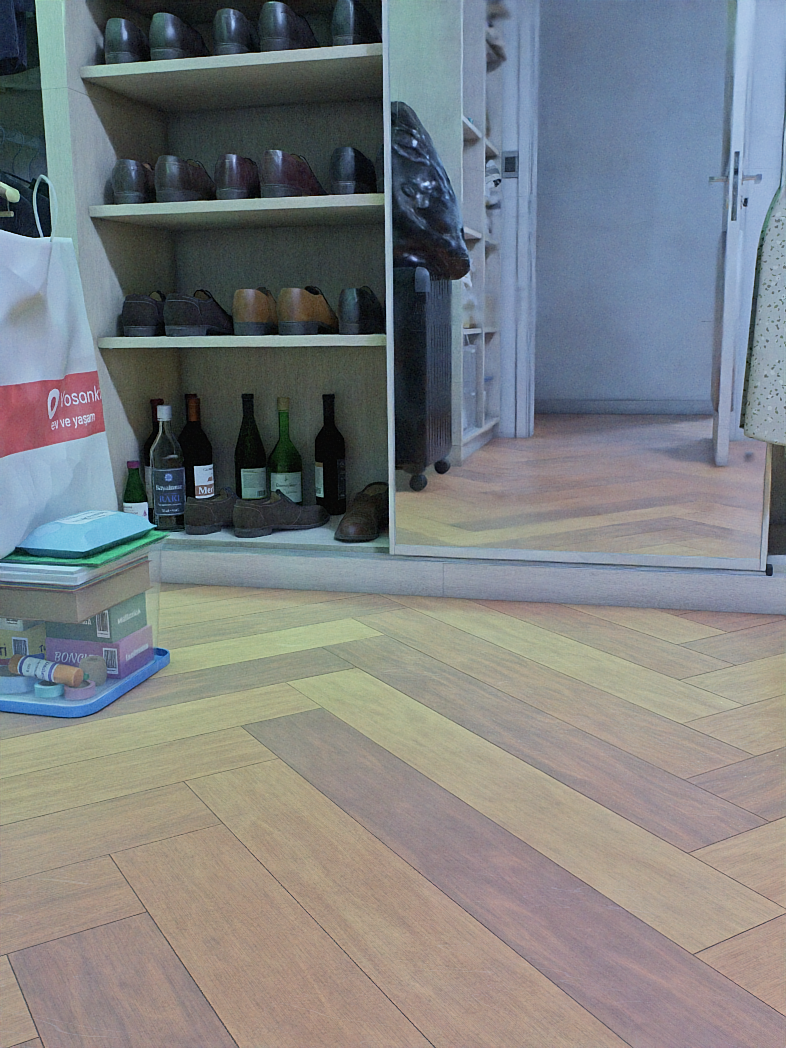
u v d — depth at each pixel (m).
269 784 1.309
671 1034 0.843
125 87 2.310
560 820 1.205
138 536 1.710
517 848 1.142
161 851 1.146
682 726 1.476
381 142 2.490
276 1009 0.880
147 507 2.438
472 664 1.752
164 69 2.167
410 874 1.092
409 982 0.914
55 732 1.484
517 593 2.136
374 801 1.259
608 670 1.714
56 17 2.146
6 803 1.266
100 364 2.335
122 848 1.154
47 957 0.957
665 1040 0.836
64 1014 0.878
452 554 2.161
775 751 1.387
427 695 1.610
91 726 1.505
